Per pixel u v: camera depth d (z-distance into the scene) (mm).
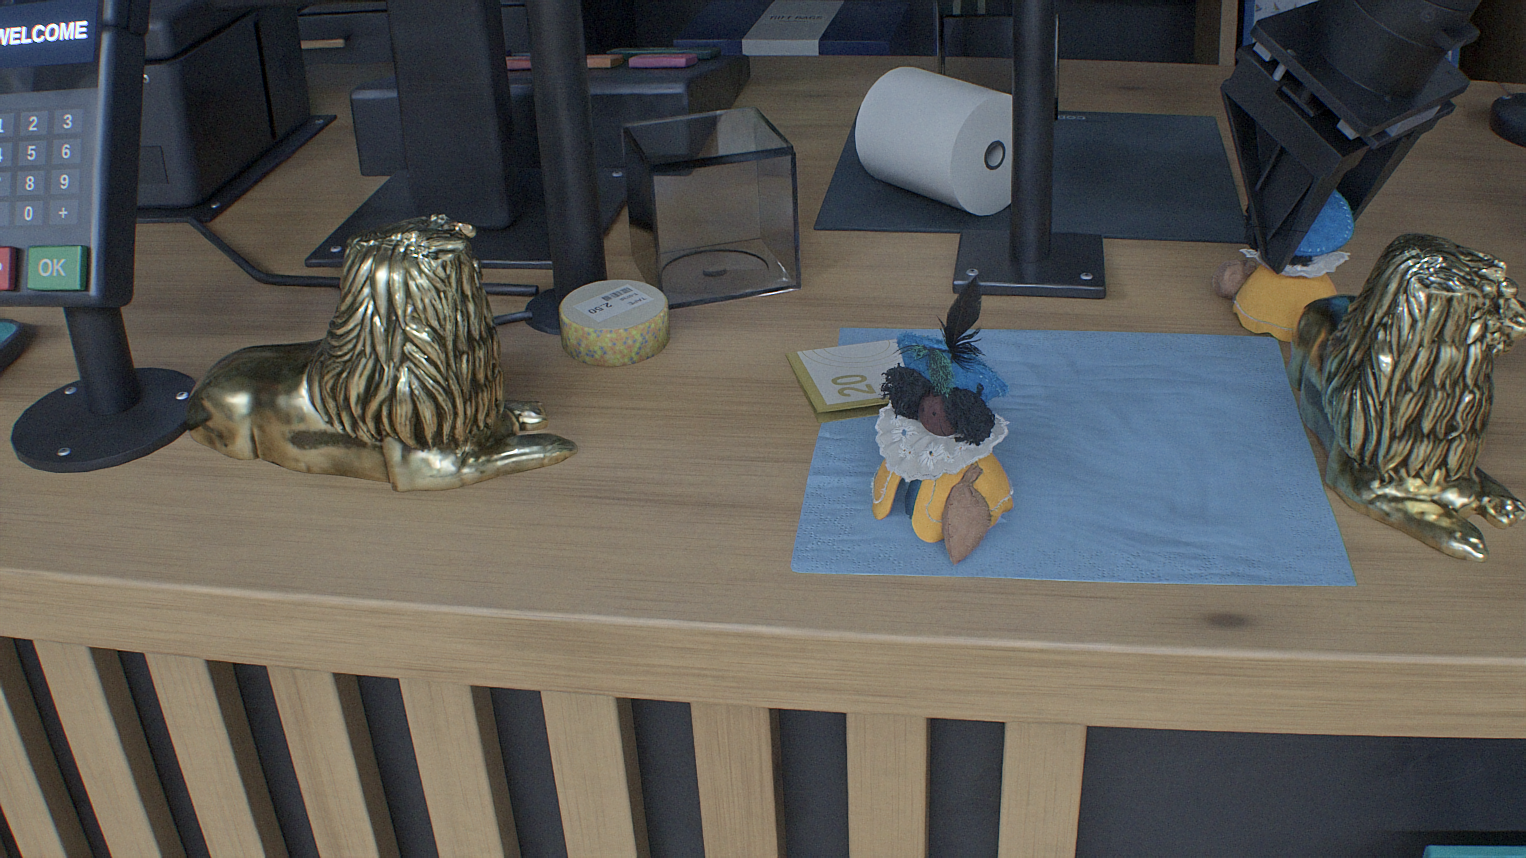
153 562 640
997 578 607
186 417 726
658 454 702
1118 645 566
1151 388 734
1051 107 812
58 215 673
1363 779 626
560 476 689
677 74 1016
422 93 890
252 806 711
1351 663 552
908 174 923
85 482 702
